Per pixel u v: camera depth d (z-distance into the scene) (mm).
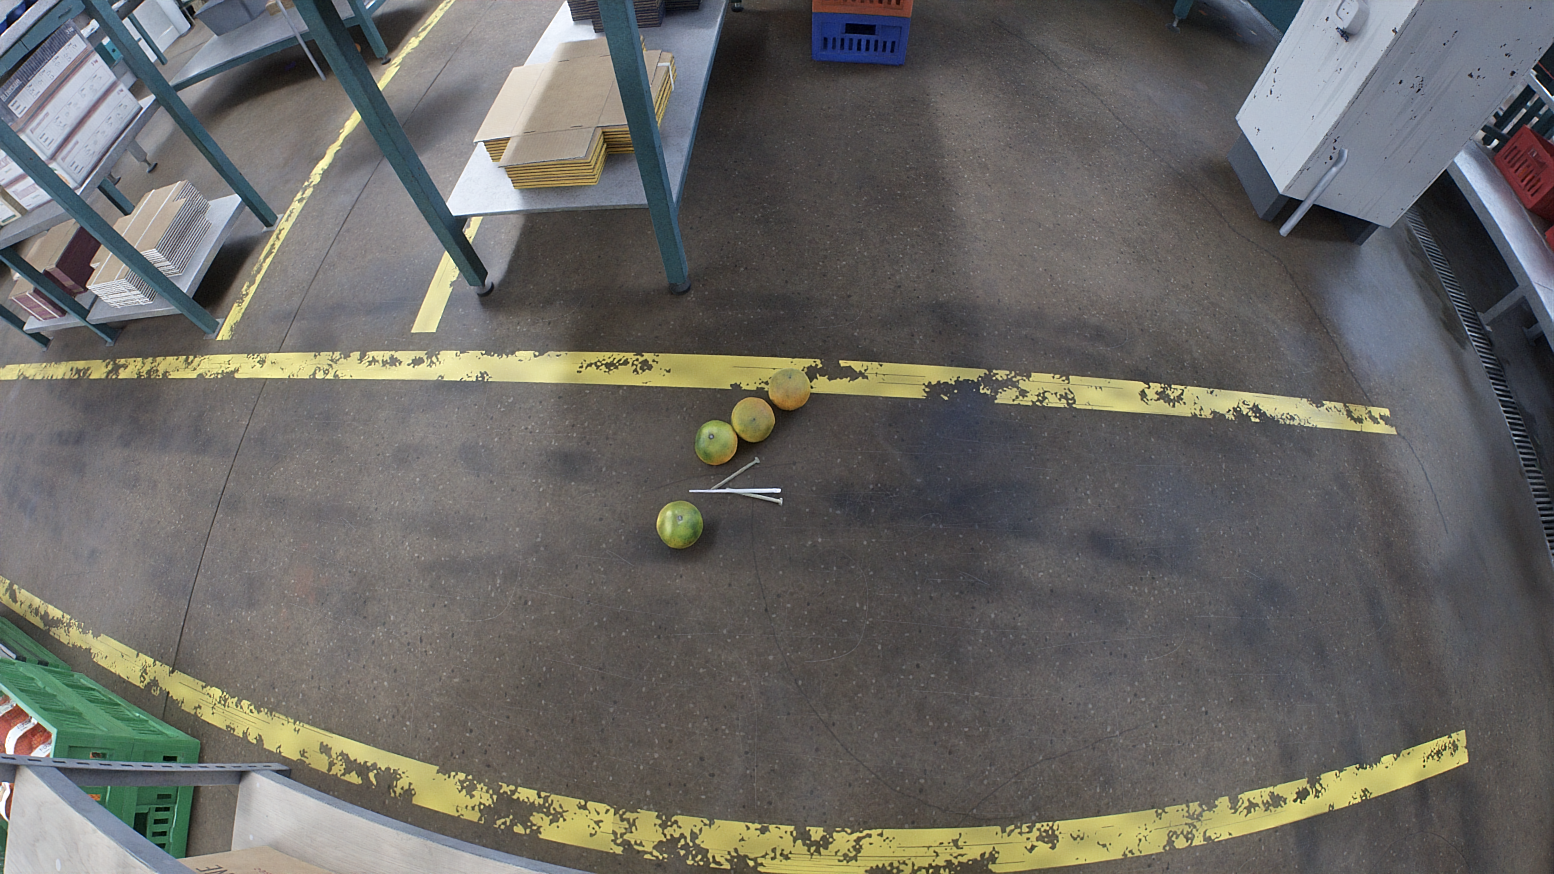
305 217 1450
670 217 1010
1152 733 795
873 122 1452
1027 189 1330
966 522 976
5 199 763
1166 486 982
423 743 837
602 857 764
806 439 1056
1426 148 889
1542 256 977
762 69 1586
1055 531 959
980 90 1525
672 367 1132
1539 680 669
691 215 1314
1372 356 1094
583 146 1016
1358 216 1160
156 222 1151
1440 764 662
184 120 1036
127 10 1435
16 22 512
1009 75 1567
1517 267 971
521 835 776
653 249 1272
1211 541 928
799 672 883
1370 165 1006
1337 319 1147
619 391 1115
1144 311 1160
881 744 828
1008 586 923
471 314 1221
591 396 1113
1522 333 1124
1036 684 851
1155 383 1078
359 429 1107
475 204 1069
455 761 826
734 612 928
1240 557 909
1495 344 1105
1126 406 1058
